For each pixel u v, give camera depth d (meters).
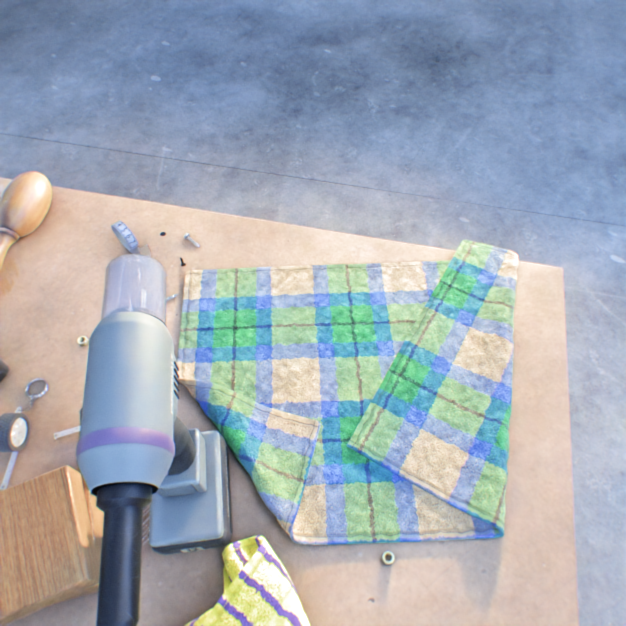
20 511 0.433
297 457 0.543
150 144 2.173
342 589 0.484
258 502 0.526
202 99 2.326
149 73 2.434
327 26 2.620
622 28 2.571
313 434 0.555
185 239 0.706
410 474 0.532
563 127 2.190
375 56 2.478
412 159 2.102
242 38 2.575
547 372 0.597
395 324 0.630
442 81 2.369
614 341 1.650
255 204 1.985
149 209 0.740
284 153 2.132
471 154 2.112
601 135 2.161
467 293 0.648
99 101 2.329
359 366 0.601
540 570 0.490
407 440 0.550
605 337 1.658
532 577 0.487
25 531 0.425
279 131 2.204
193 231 0.717
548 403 0.577
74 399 0.588
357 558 0.498
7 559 0.414
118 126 2.237
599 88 2.325
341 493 0.526
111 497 0.301
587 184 2.014
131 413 0.314
